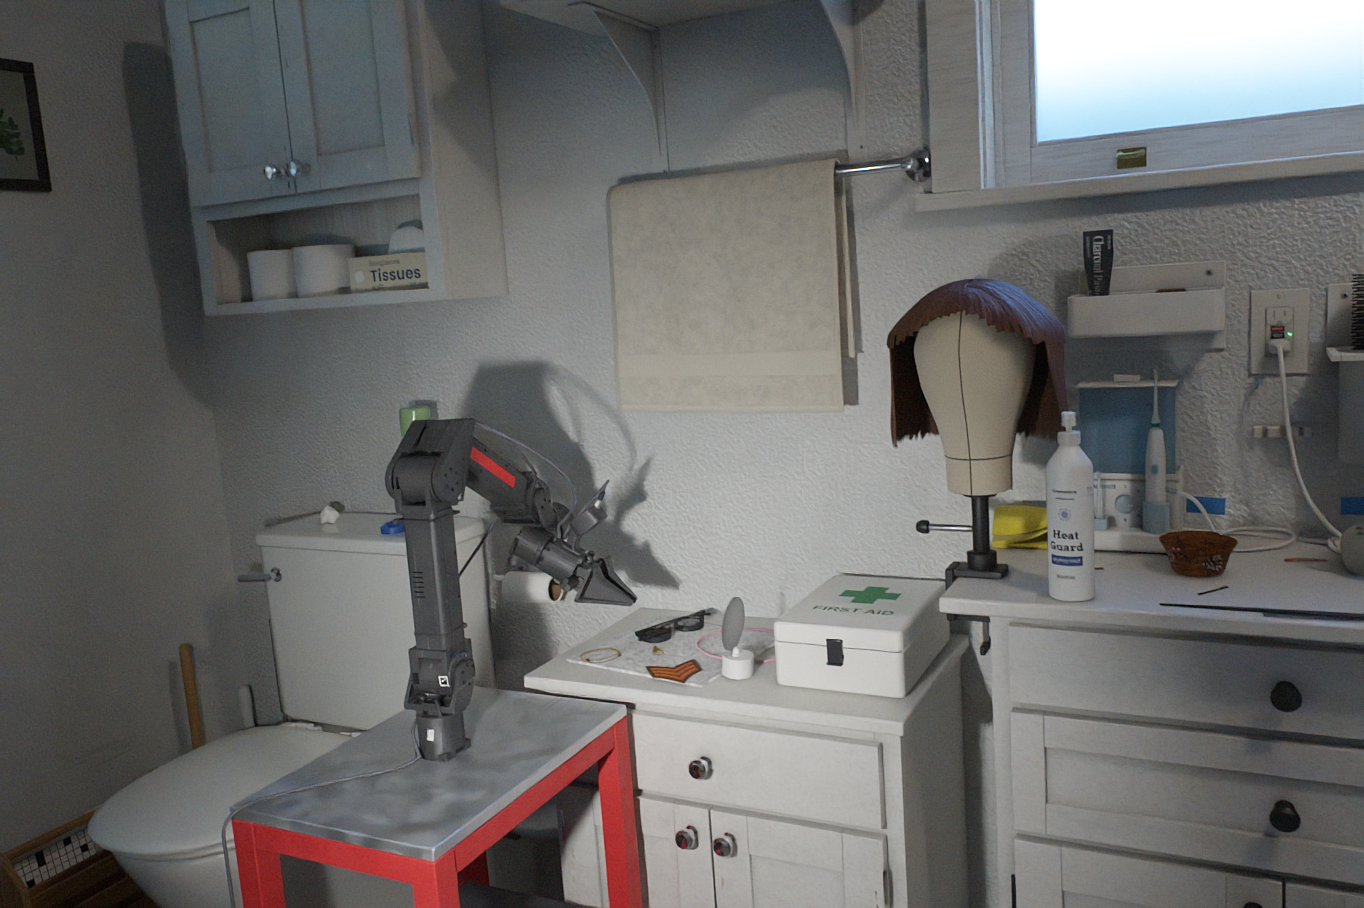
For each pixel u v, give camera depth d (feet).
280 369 7.710
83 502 7.213
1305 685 4.012
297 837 4.329
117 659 7.433
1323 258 4.767
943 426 4.544
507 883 6.453
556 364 6.656
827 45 5.597
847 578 5.808
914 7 5.373
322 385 7.554
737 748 5.138
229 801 5.817
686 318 5.868
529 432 6.828
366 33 6.114
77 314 7.169
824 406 5.611
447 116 6.205
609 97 6.204
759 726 5.121
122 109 7.444
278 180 6.551
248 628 8.297
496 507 5.400
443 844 4.063
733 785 5.181
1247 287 4.917
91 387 7.258
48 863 6.860
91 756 7.272
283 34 6.352
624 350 6.074
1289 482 4.966
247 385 7.884
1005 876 4.720
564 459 6.741
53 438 7.031
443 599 4.744
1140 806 4.378
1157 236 5.049
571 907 5.246
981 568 4.653
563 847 5.795
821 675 5.099
